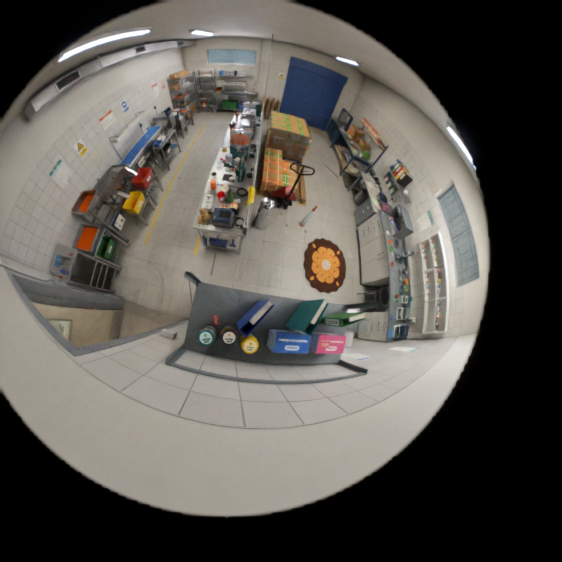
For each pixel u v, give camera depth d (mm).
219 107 4281
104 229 2073
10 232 671
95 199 1823
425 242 1235
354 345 1558
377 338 1646
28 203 907
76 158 1521
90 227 2036
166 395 394
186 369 649
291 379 680
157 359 681
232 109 4216
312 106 3506
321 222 2984
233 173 2184
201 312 1056
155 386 429
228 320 1039
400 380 319
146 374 494
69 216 1775
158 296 2556
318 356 935
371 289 2382
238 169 2115
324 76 2176
